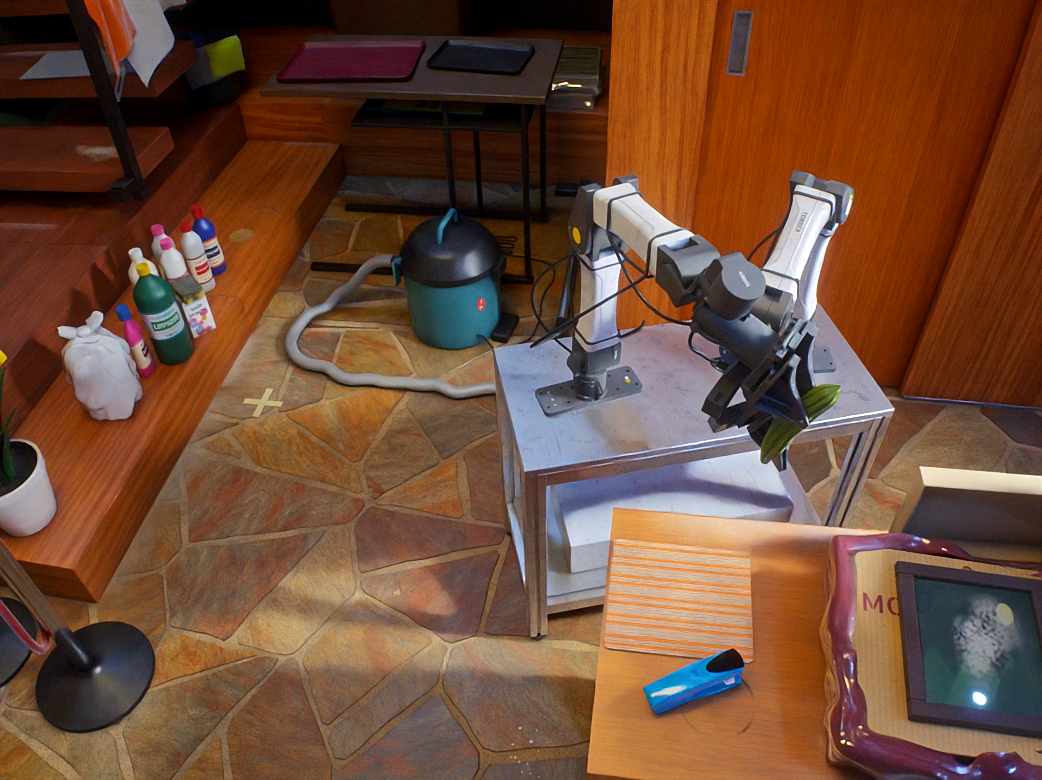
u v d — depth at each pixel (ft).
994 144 5.992
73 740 5.504
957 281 6.855
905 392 7.788
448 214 7.932
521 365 5.381
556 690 5.793
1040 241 6.462
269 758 5.443
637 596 4.077
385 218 10.341
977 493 3.987
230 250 9.034
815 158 6.442
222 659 5.990
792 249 4.160
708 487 6.059
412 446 7.525
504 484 6.300
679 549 4.276
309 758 5.445
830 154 6.398
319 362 8.210
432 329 8.322
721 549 4.269
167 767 5.384
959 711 3.226
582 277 4.520
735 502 5.952
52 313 7.414
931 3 5.482
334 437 7.624
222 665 5.961
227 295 8.429
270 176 10.222
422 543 6.745
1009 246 6.543
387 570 6.566
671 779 3.424
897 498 6.970
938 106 5.984
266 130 10.835
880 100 6.031
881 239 6.849
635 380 5.210
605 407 5.088
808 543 4.296
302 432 7.675
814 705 3.644
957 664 3.408
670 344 5.505
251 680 5.867
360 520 6.925
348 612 6.281
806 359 3.468
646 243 3.713
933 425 7.593
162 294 7.168
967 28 5.554
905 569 3.741
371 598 6.379
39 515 6.151
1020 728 3.156
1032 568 3.817
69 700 5.627
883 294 7.225
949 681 3.353
